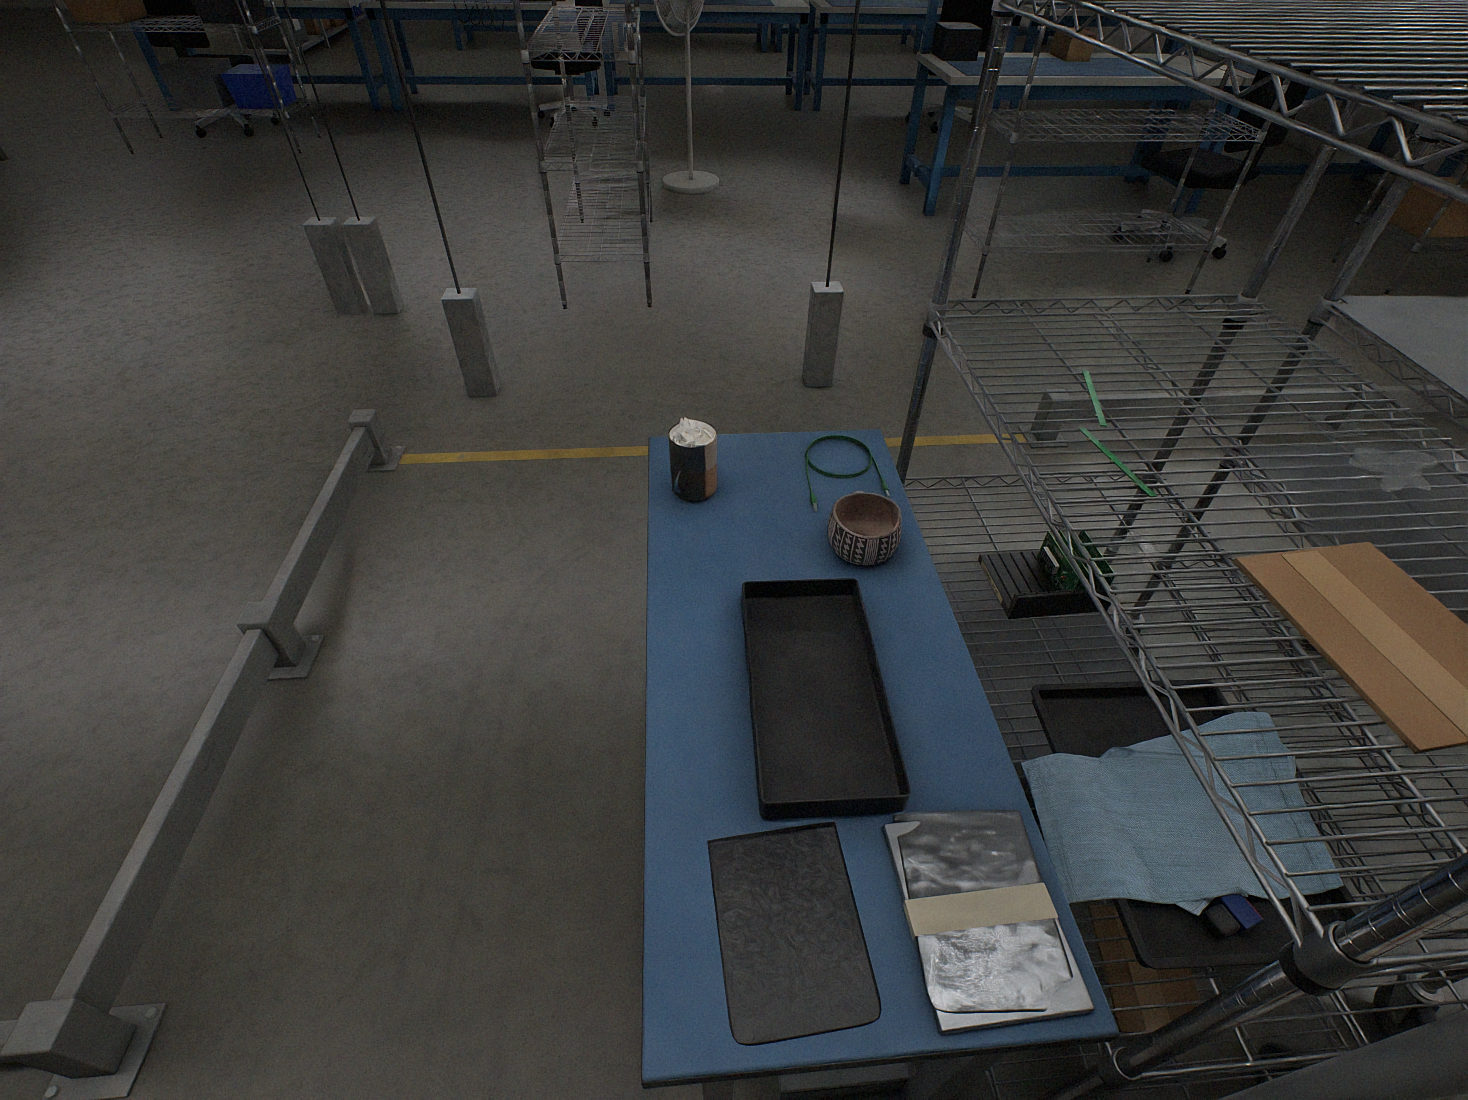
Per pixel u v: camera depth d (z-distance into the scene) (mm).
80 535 2356
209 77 4973
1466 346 1219
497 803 1716
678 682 944
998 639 1502
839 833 801
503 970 1458
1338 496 1476
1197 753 1032
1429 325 1274
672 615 1028
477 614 2143
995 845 782
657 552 1121
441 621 2120
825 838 796
